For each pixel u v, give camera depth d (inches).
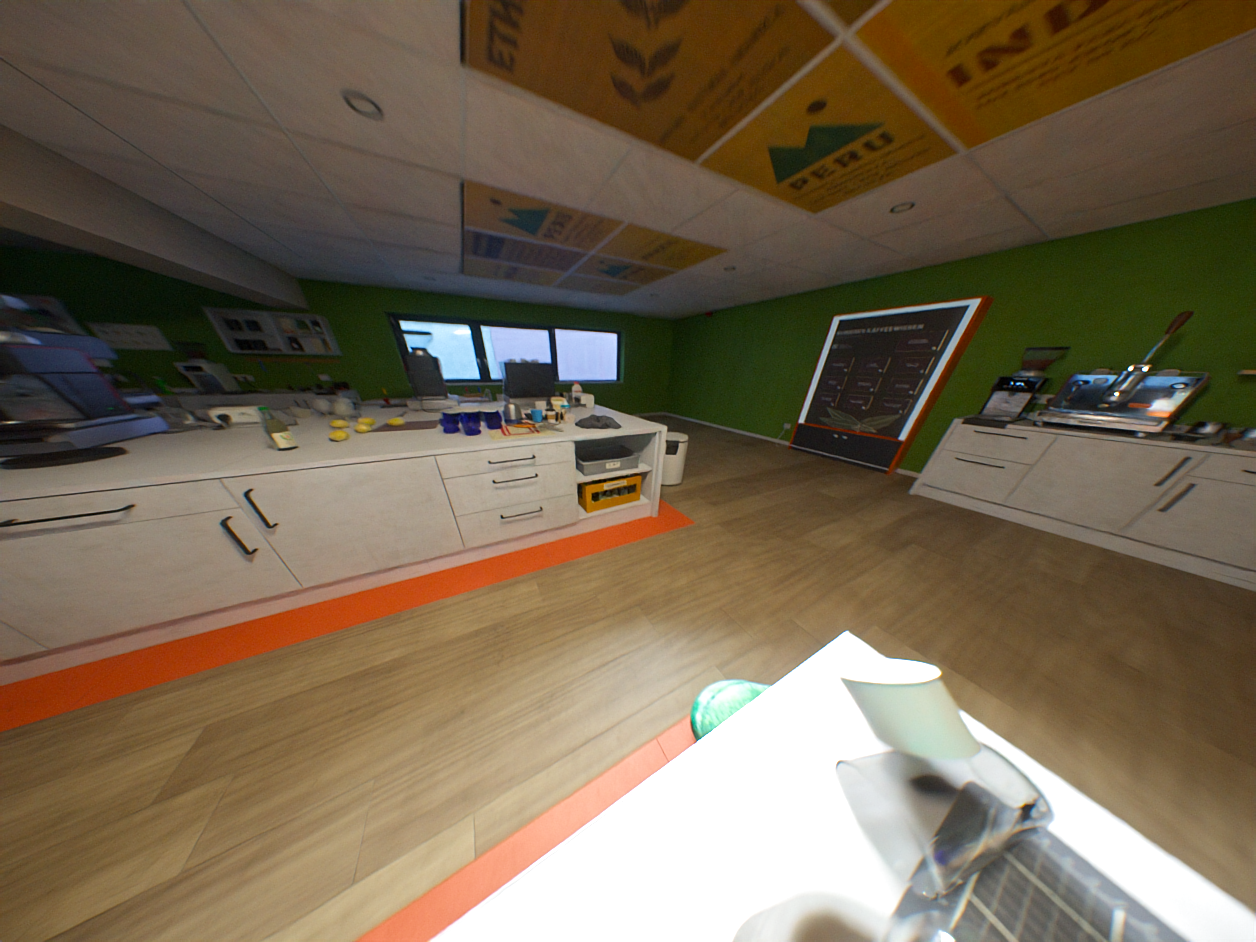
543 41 31.86
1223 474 54.86
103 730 32.18
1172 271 65.39
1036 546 68.68
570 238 81.33
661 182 55.47
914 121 41.40
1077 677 39.30
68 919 21.32
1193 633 46.24
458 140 45.75
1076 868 8.03
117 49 33.04
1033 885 7.75
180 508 36.00
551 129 43.36
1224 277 61.16
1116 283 71.10
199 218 72.35
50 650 37.09
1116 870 8.06
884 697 9.92
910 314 99.48
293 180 56.54
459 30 30.87
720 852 8.26
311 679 37.65
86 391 45.48
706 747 10.53
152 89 37.88
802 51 32.48
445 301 147.98
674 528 74.03
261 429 58.06
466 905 22.11
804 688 12.52
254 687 36.63
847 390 120.72
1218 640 45.09
